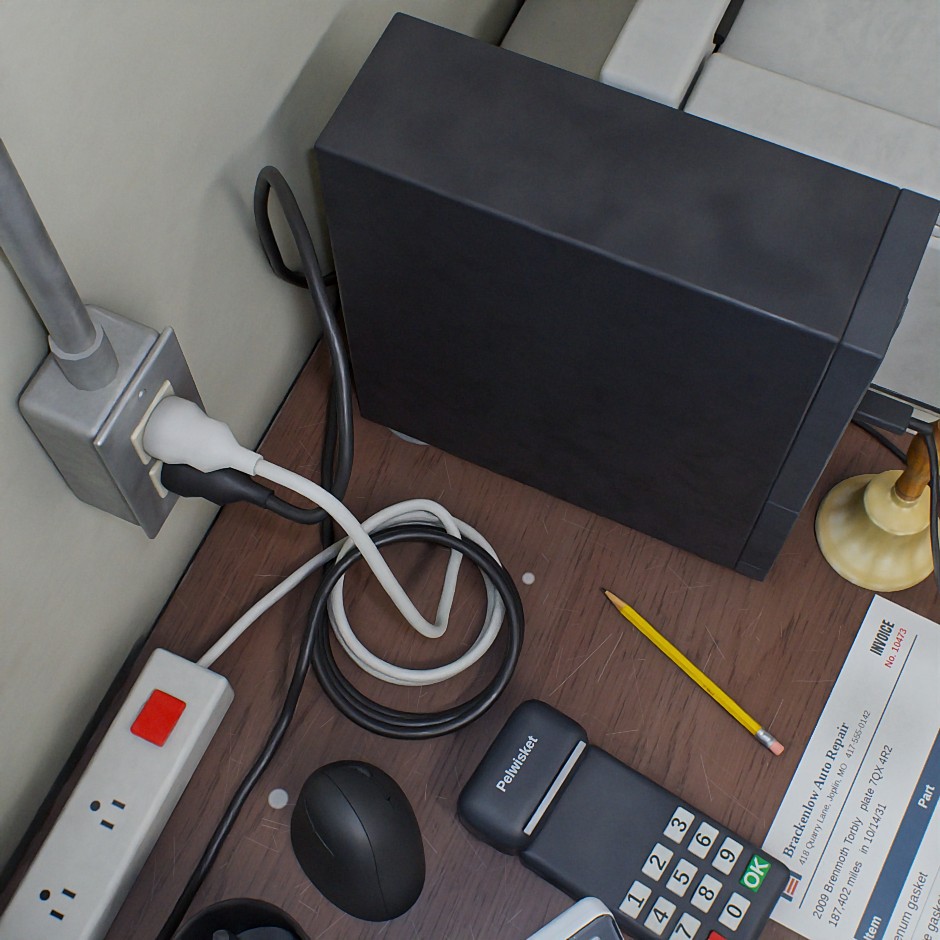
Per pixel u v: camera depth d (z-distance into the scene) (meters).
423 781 0.846
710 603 0.891
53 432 0.622
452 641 0.883
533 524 0.916
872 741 0.852
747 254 0.647
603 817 0.809
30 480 0.666
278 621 0.889
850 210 0.657
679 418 0.752
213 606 0.894
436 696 0.868
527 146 0.674
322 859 0.795
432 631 0.774
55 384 0.618
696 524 0.857
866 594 0.893
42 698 0.777
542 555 0.906
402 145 0.675
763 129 0.807
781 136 0.805
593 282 0.673
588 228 0.654
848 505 0.890
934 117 0.838
